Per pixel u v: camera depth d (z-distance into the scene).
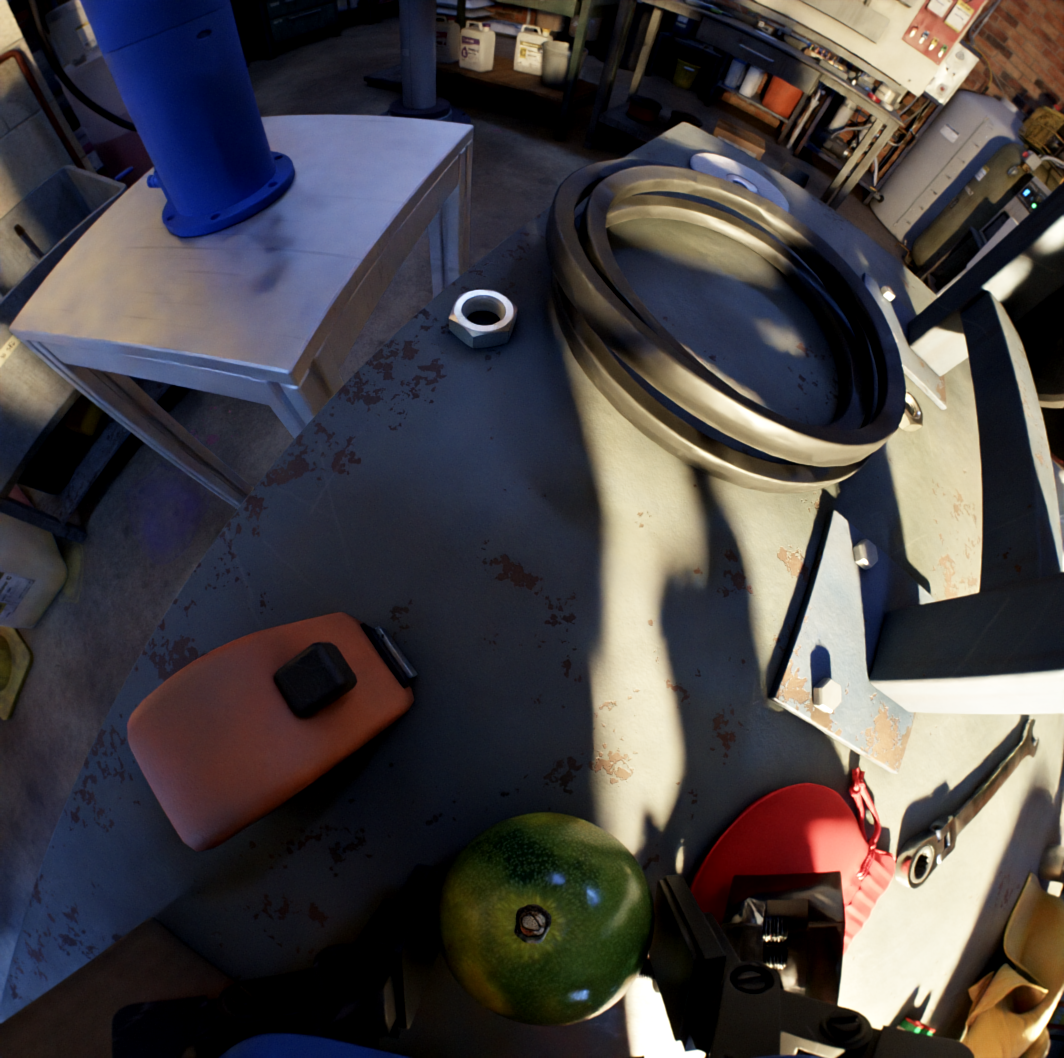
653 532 0.167
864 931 0.120
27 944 0.058
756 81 2.034
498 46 2.316
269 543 0.143
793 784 0.142
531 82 1.593
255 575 0.138
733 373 0.201
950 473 0.216
